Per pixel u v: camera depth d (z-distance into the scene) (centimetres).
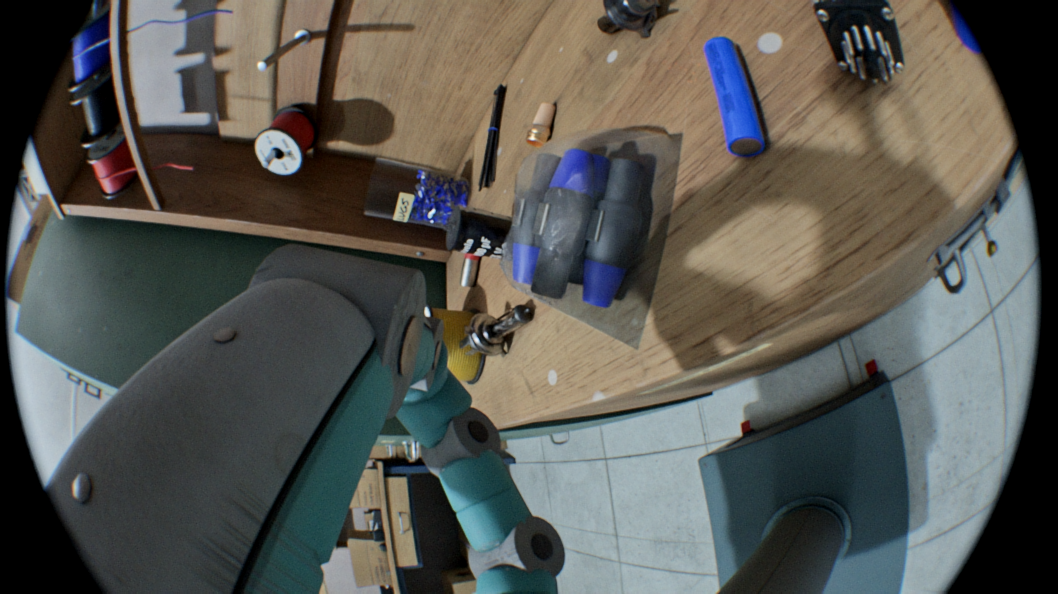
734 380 57.1
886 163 5.5
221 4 16.2
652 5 14.3
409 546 130.8
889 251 5.8
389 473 148.8
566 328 22.7
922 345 30.6
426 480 217.7
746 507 45.4
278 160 36.8
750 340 11.1
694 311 13.8
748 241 11.6
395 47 34.3
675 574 77.1
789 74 8.8
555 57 28.9
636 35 18.0
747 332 11.3
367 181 49.9
